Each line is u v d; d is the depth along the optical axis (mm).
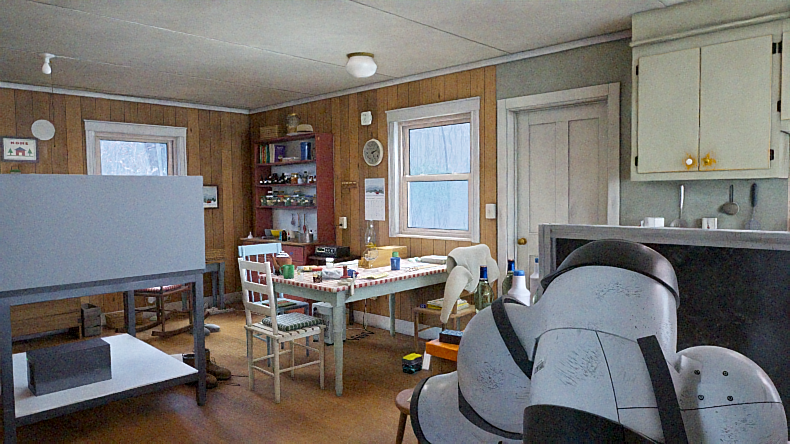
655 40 3177
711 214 3351
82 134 5500
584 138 4027
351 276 3777
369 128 5399
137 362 3652
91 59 4224
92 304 5463
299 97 6025
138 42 3772
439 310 4156
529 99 4156
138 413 3383
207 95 5827
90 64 4384
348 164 5641
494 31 3627
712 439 421
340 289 3533
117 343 4128
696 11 3063
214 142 6551
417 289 5056
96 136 5685
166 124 6121
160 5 3043
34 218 2811
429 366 4215
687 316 1403
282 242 5757
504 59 4275
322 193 5694
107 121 5644
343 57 4269
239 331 5368
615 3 3112
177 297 6264
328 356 4508
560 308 463
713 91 3024
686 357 448
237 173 6786
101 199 3031
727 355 447
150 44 3827
